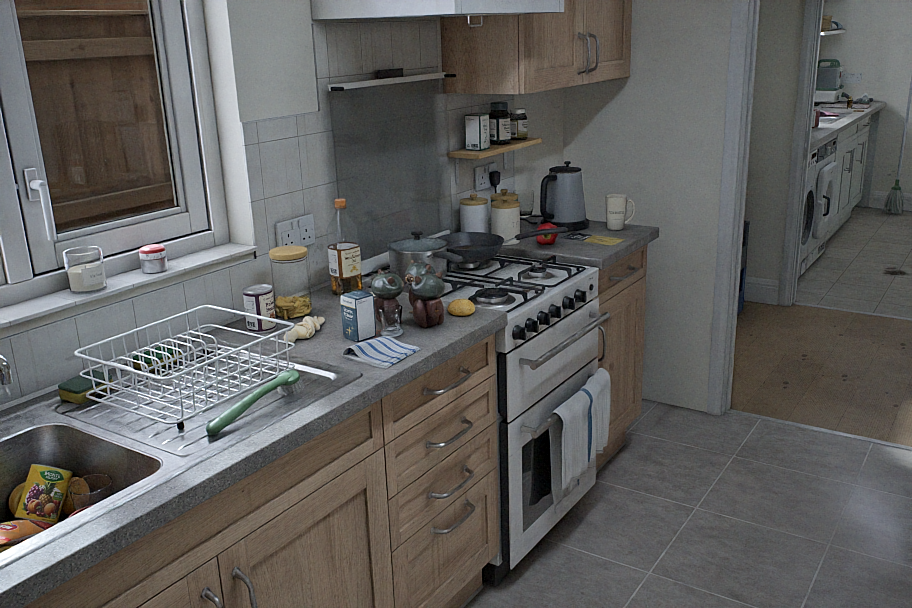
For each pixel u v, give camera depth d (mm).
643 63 3492
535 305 2452
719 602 2542
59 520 1688
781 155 4891
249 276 2335
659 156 3564
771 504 3041
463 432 2195
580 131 3727
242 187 2301
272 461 1624
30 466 1711
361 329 2108
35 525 1582
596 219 3802
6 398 1809
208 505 1558
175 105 2182
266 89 2299
